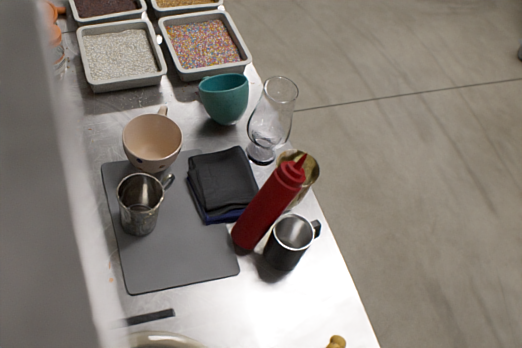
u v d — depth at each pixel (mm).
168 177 970
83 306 126
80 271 131
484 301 1922
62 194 142
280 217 953
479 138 2335
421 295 1936
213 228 1029
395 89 2470
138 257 996
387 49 2613
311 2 2778
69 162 147
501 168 2250
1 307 126
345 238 2056
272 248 957
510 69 2591
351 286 977
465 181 2208
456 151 2291
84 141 1134
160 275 979
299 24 2680
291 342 922
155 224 1011
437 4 2836
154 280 973
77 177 145
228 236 1021
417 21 2744
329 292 970
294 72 2501
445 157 2271
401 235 2066
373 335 928
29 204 140
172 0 1339
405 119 2376
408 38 2666
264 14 2710
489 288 1950
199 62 1225
